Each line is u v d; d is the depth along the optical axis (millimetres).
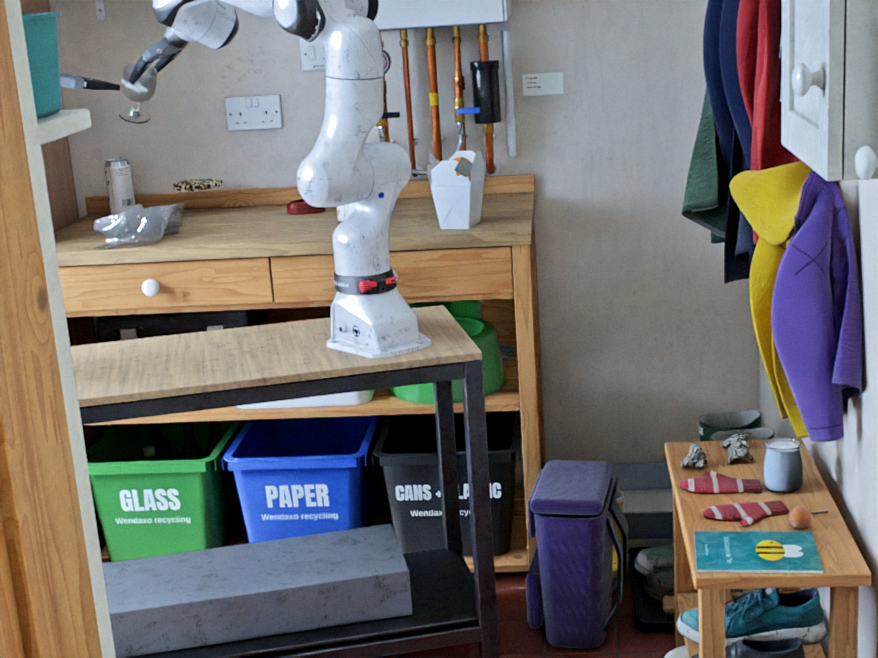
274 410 3065
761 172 2370
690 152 3307
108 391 2410
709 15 2606
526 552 3171
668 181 3331
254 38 3323
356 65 2436
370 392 3097
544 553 2758
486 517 2588
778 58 2300
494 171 3307
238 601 2609
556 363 3487
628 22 3234
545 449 3556
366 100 2463
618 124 3303
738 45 2487
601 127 3309
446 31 3277
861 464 2253
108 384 2452
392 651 2625
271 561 2746
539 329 3448
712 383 3465
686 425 3503
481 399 2523
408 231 2952
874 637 2206
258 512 3172
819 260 2192
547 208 3377
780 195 2323
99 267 2993
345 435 3533
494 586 2629
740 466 2561
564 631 2802
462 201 2911
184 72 3361
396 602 2675
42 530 918
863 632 2291
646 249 3383
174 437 3578
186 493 3169
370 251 2552
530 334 2949
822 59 1568
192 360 2572
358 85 2448
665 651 2776
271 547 2814
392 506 3146
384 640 2621
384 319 2525
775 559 2152
